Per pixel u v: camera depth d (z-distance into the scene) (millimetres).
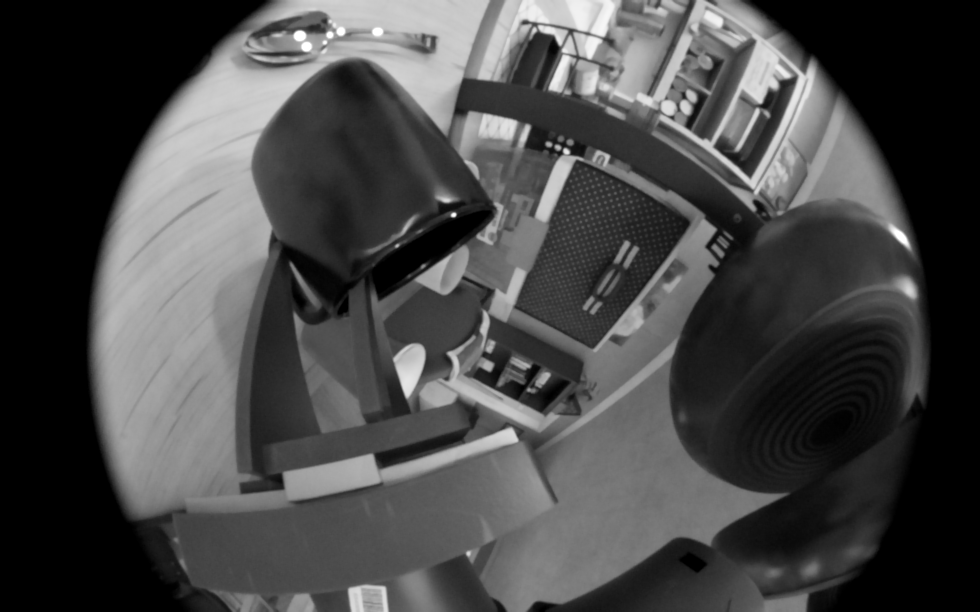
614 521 1467
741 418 122
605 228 349
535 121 216
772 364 92
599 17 320
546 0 115
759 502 552
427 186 56
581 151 463
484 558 3109
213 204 61
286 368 59
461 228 118
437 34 104
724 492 781
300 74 52
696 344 143
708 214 209
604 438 2414
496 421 4259
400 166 51
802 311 69
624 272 368
